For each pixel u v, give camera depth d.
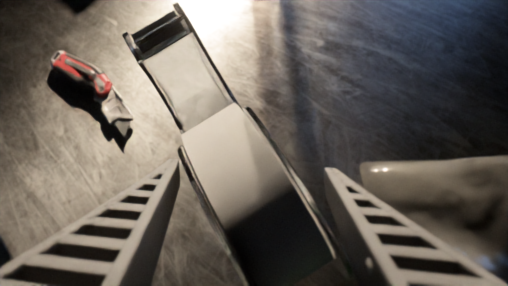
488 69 0.429
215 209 0.126
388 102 0.425
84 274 0.081
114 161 0.439
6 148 0.473
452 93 0.419
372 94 0.434
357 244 0.098
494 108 0.402
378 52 0.465
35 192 0.433
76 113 0.486
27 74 0.540
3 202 0.432
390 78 0.442
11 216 0.421
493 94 0.411
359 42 0.478
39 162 0.454
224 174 0.131
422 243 0.092
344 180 0.126
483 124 0.394
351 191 0.121
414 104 0.419
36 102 0.508
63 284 0.082
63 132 0.473
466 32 0.461
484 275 0.077
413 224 0.097
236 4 0.551
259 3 0.545
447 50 0.451
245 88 0.466
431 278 0.077
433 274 0.078
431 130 0.399
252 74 0.477
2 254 1.208
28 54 0.562
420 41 0.464
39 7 0.621
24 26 0.600
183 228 0.383
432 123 0.403
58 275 0.082
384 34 0.479
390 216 0.102
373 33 0.483
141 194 0.118
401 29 0.479
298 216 0.122
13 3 0.638
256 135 0.136
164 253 0.373
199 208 0.392
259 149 0.132
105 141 0.456
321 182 0.387
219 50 0.507
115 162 0.438
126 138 0.453
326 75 0.458
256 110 0.447
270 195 0.124
